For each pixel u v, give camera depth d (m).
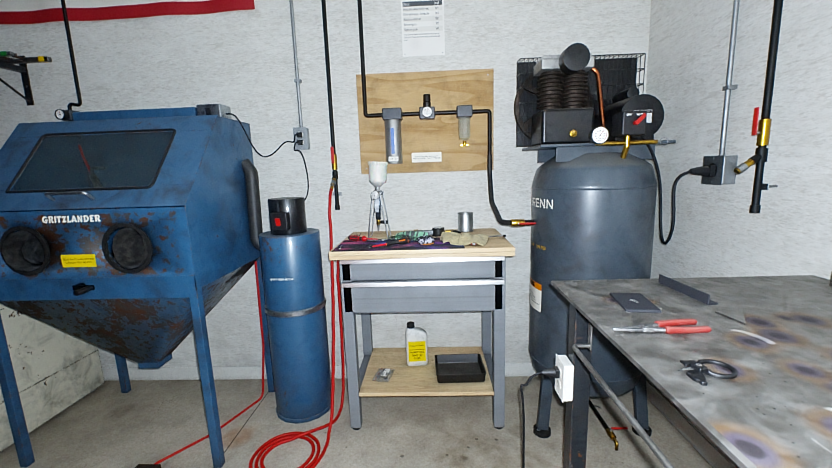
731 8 1.391
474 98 1.983
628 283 1.077
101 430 1.886
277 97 2.034
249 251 1.918
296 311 1.805
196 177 1.499
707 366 0.632
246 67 2.013
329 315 2.236
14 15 1.999
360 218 2.130
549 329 1.677
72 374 2.082
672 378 0.601
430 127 2.015
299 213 1.821
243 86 2.031
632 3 1.895
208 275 1.562
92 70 2.044
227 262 1.710
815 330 0.748
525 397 2.046
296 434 1.806
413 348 2.002
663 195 1.837
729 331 0.757
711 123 1.509
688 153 1.649
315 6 1.950
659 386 0.589
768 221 1.263
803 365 0.624
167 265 1.469
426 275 1.685
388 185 2.093
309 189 2.113
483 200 2.089
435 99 1.990
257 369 2.301
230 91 2.037
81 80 2.055
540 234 1.669
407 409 1.978
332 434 1.808
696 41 1.579
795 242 1.170
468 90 1.977
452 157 2.038
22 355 1.830
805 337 0.721
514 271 2.151
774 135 1.232
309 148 2.057
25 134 1.654
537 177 1.687
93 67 2.041
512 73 1.972
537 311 1.741
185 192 1.452
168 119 1.655
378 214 1.944
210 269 1.578
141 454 1.714
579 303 0.937
